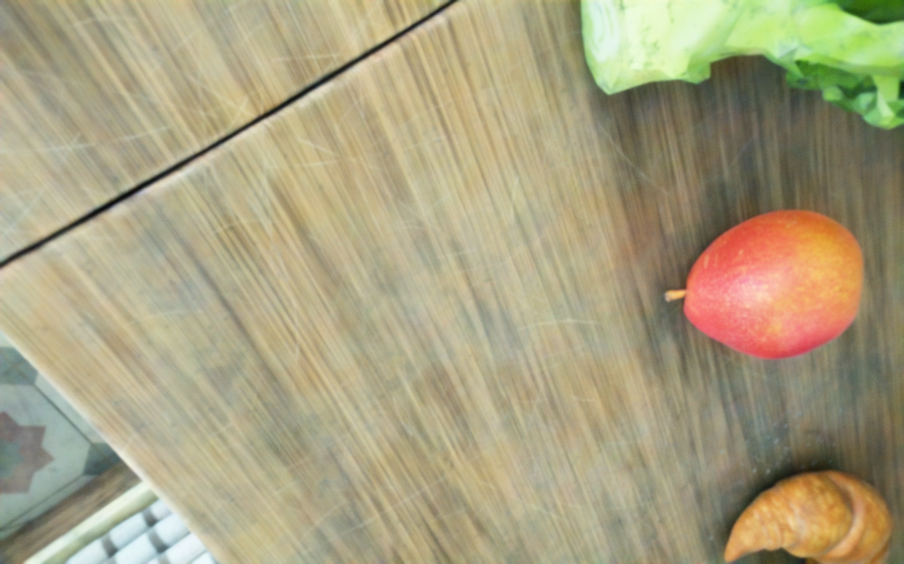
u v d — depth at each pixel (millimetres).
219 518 350
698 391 489
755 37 307
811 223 400
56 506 1222
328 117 304
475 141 341
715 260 412
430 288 359
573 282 402
